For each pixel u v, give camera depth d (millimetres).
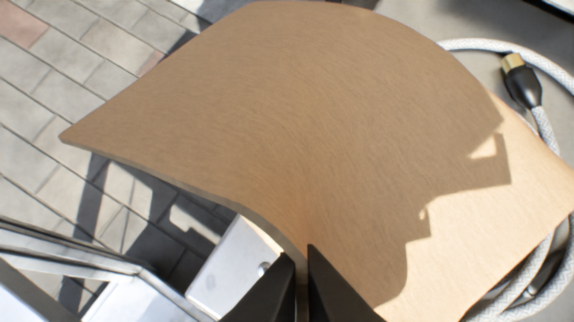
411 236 155
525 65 233
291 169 133
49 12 1202
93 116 197
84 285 968
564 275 192
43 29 1183
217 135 135
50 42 1170
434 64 188
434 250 156
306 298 110
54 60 1152
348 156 155
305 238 116
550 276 197
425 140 169
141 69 1152
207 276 205
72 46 1167
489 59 247
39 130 1085
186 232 1007
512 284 192
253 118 141
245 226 213
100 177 1047
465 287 157
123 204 1030
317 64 176
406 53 189
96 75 1139
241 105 149
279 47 188
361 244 148
